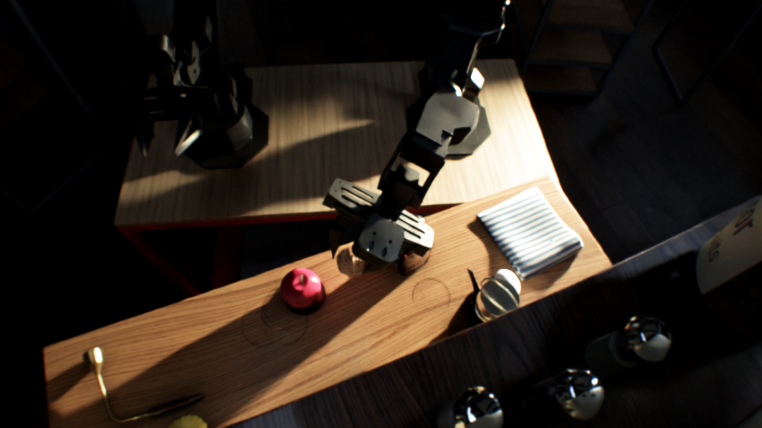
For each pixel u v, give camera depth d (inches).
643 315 11.93
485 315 22.58
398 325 29.29
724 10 112.86
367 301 30.03
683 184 80.34
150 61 24.71
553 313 15.08
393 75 45.46
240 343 28.25
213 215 36.34
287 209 36.92
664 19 107.43
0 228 69.68
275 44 94.59
